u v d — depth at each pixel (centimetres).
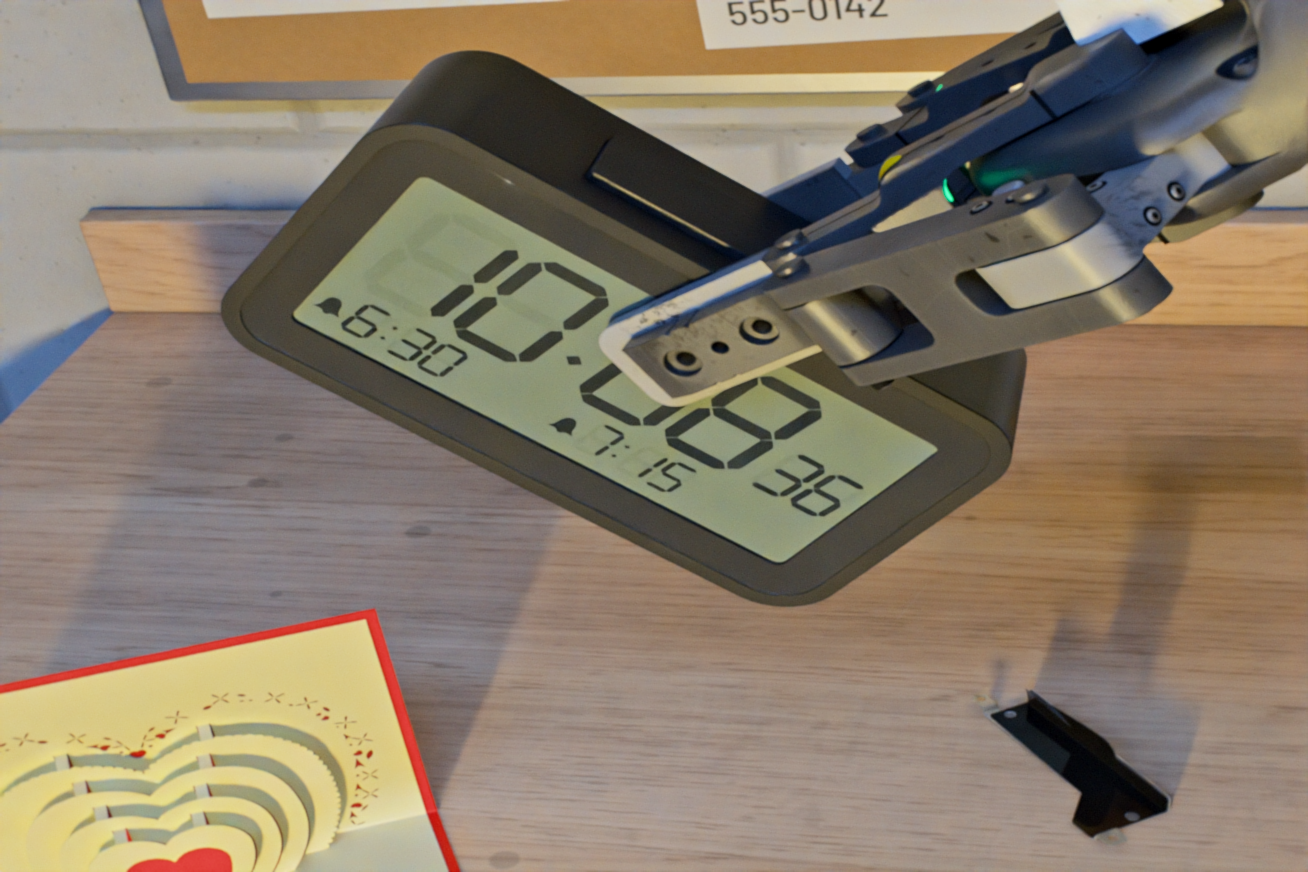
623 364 37.3
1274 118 29.7
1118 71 31.8
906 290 31.0
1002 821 62.8
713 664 71.1
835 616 72.9
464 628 74.3
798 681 69.8
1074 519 76.9
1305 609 70.7
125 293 99.4
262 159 94.9
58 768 59.8
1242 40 30.4
